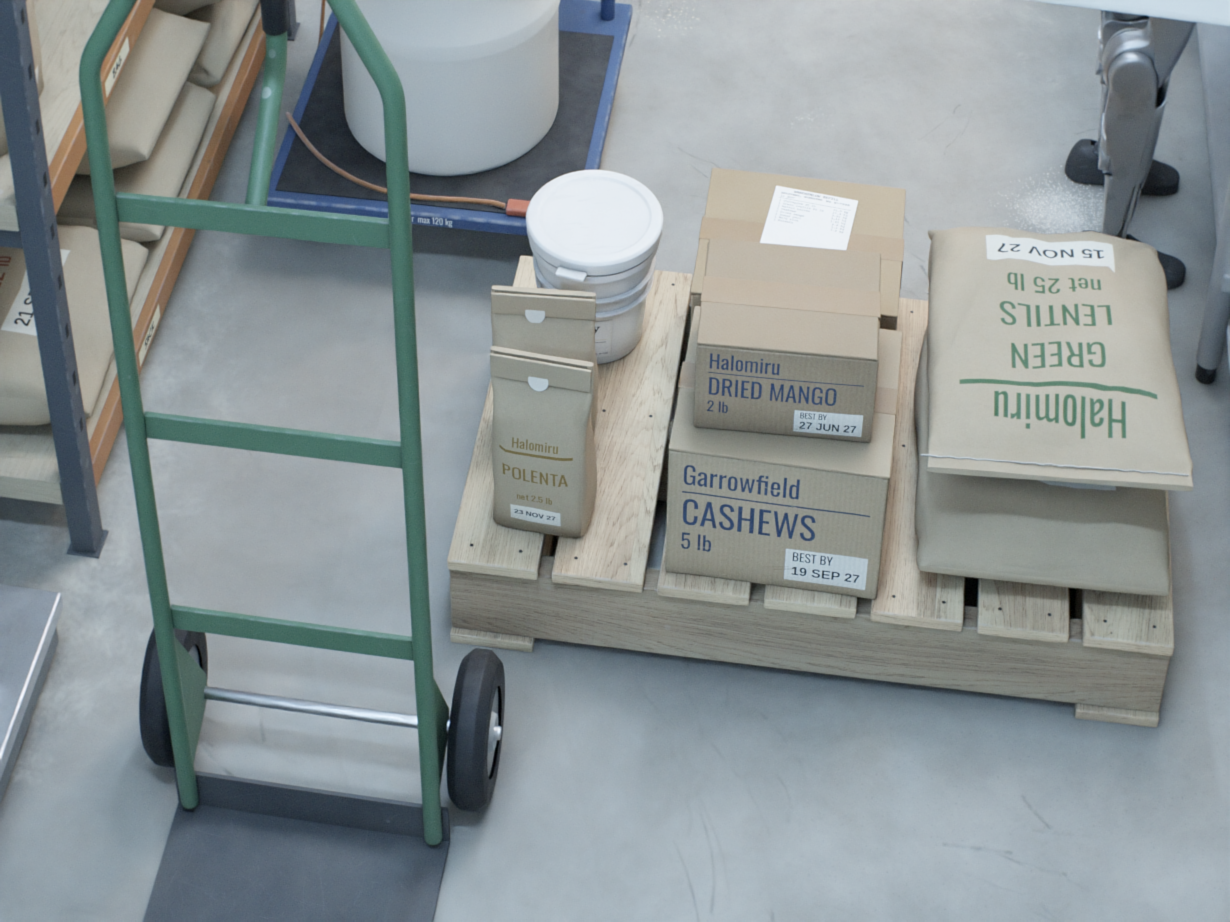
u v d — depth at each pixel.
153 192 3.781
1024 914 3.097
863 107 4.299
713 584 3.291
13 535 3.542
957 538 3.243
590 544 3.340
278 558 3.519
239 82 4.118
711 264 3.218
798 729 3.311
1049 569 3.232
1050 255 3.415
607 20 4.228
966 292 3.357
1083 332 3.264
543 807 3.213
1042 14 4.519
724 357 3.121
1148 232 4.071
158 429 2.798
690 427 3.199
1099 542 3.229
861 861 3.156
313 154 3.952
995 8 4.529
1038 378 3.211
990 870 3.147
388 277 3.958
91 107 2.514
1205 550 3.553
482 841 3.172
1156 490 3.292
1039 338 3.264
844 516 3.192
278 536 3.550
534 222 3.506
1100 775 3.258
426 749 3.033
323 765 3.255
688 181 4.142
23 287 3.563
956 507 3.268
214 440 2.795
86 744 3.270
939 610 3.262
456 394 3.766
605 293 3.496
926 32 4.467
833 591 3.277
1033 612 3.262
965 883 3.132
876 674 3.343
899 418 3.522
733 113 4.280
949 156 4.205
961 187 4.145
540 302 3.331
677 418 3.210
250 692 3.204
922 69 4.384
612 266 3.452
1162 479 3.120
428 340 3.852
